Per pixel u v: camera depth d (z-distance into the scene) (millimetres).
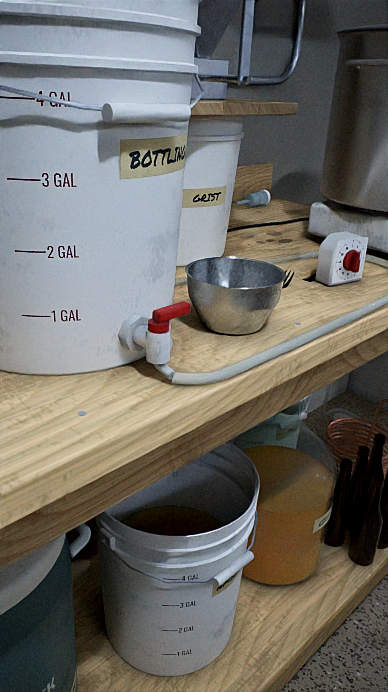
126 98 495
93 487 545
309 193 1737
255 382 632
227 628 1095
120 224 544
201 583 962
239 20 1313
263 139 1507
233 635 1153
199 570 945
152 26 485
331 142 1057
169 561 923
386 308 820
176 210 613
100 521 961
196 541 910
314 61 1549
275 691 1125
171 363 631
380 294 873
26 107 471
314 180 1733
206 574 956
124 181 527
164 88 522
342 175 1033
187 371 616
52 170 497
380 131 957
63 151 491
